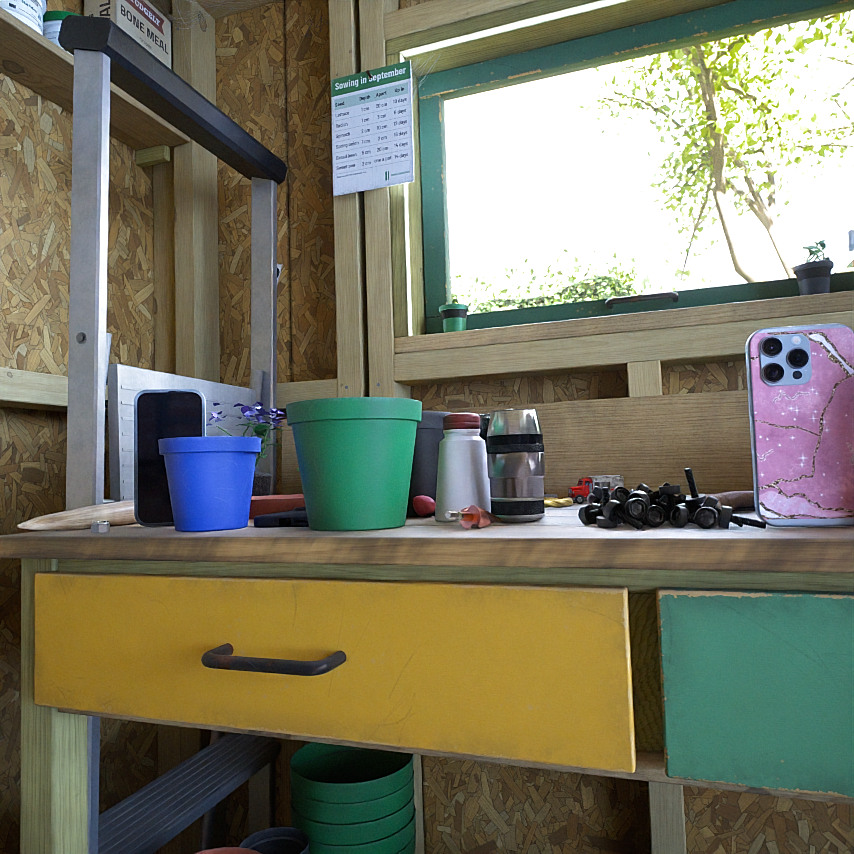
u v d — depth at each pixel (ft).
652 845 3.228
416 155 4.046
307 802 3.068
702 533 1.624
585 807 3.575
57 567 2.302
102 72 2.757
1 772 3.343
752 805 3.312
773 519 1.684
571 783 3.604
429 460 2.533
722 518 1.698
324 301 4.237
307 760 3.456
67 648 2.189
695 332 3.267
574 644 1.653
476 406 3.875
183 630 2.040
